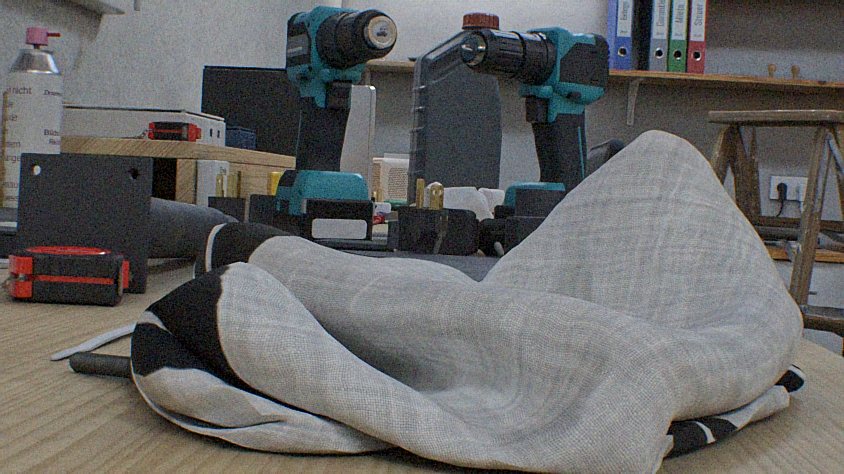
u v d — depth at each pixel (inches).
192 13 83.84
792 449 10.52
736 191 128.47
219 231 12.48
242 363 9.60
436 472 9.12
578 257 13.59
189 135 48.33
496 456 8.91
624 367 9.14
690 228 12.90
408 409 9.20
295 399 9.50
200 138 49.26
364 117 50.49
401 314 10.64
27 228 21.24
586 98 43.31
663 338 9.52
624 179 13.74
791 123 119.68
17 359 13.35
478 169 78.90
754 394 11.05
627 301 12.80
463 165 78.61
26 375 12.37
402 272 13.30
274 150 76.62
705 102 163.67
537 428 9.20
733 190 164.14
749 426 11.52
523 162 165.68
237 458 9.25
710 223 12.96
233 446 9.65
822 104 162.69
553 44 42.28
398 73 165.99
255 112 76.55
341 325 11.19
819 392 13.77
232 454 9.37
